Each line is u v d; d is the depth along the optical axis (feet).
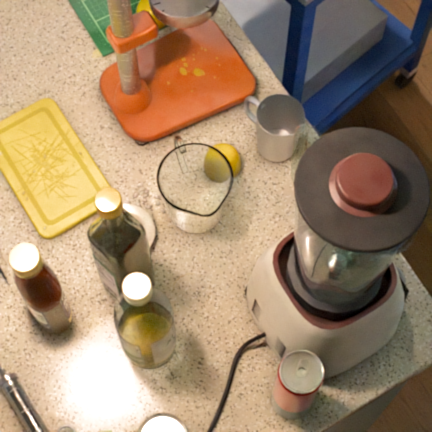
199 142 4.540
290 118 4.439
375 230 2.957
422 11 7.194
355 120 8.073
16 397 3.896
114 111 4.536
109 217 3.373
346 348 3.754
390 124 8.058
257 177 4.459
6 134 4.511
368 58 7.491
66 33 4.822
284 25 7.222
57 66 4.731
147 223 4.293
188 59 4.657
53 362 4.059
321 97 7.324
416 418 6.944
